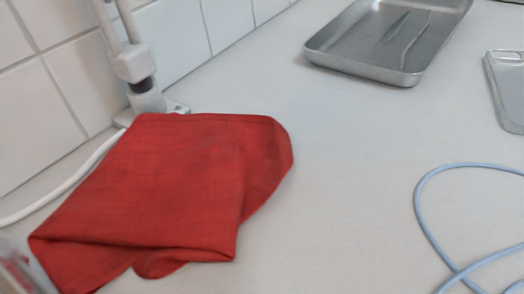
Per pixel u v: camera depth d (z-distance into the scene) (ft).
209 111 1.303
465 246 0.817
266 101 1.318
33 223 0.983
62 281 0.811
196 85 1.445
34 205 1.003
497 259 0.787
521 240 0.816
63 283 0.807
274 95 1.342
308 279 0.792
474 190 0.932
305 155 1.087
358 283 0.775
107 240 0.857
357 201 0.940
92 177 1.008
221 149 1.023
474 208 0.891
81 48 1.099
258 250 0.858
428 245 0.827
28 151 1.074
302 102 1.293
